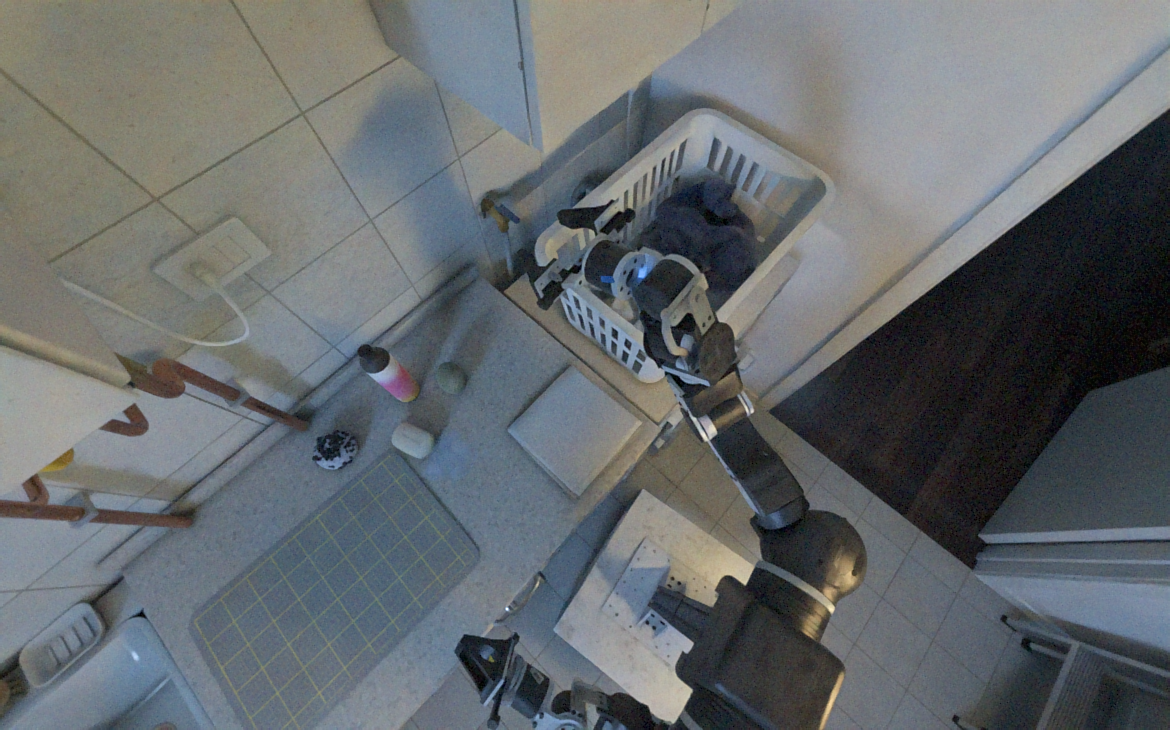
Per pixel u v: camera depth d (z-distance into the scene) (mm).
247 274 656
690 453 1810
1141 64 586
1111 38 588
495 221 1014
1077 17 595
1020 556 1496
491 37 435
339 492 869
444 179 821
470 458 899
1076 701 1309
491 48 447
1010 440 1839
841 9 765
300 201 644
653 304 479
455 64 512
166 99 467
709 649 525
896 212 938
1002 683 1509
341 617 785
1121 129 629
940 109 766
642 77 566
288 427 907
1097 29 591
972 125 751
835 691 465
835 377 1945
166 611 790
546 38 412
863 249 1050
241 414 819
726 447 606
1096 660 1350
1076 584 1307
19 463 306
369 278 838
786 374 1605
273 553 825
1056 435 1831
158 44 437
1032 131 704
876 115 839
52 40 388
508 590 806
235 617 784
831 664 474
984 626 1575
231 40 476
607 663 1125
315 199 659
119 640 818
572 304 938
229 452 855
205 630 776
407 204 794
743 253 986
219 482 860
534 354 990
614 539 1239
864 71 804
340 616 786
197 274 576
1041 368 1967
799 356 1485
